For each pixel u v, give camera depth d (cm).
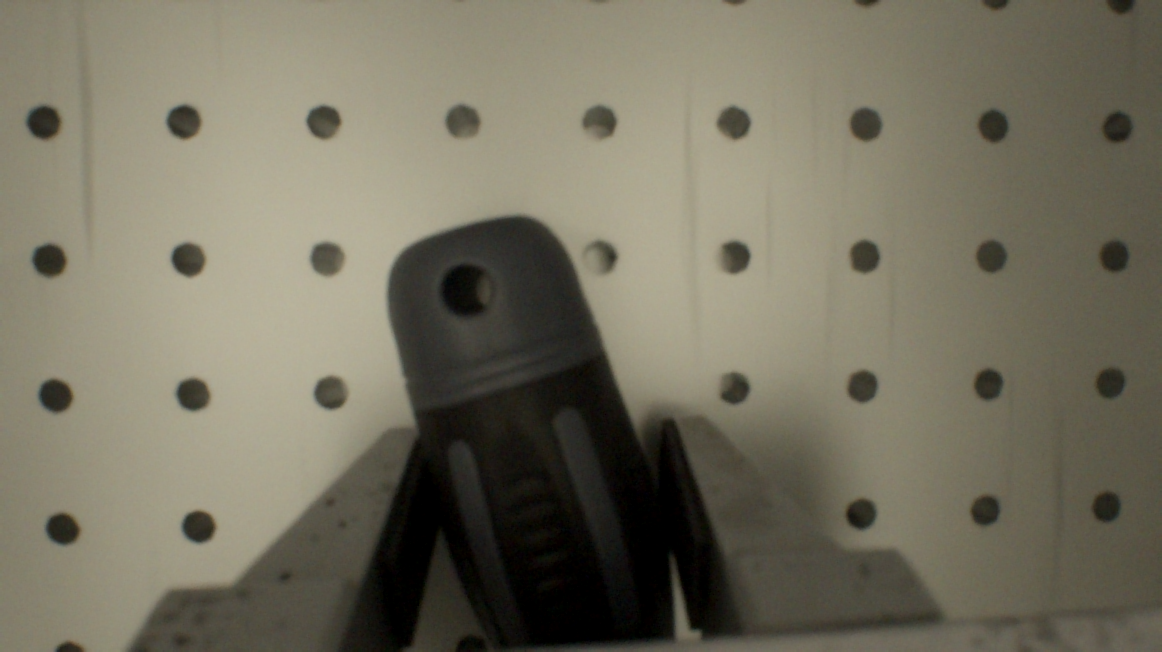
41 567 11.7
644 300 11.9
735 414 12.1
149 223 11.5
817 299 12.1
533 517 8.8
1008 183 12.1
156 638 6.3
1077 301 12.3
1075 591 12.6
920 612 6.6
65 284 11.5
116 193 11.5
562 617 8.9
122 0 11.3
